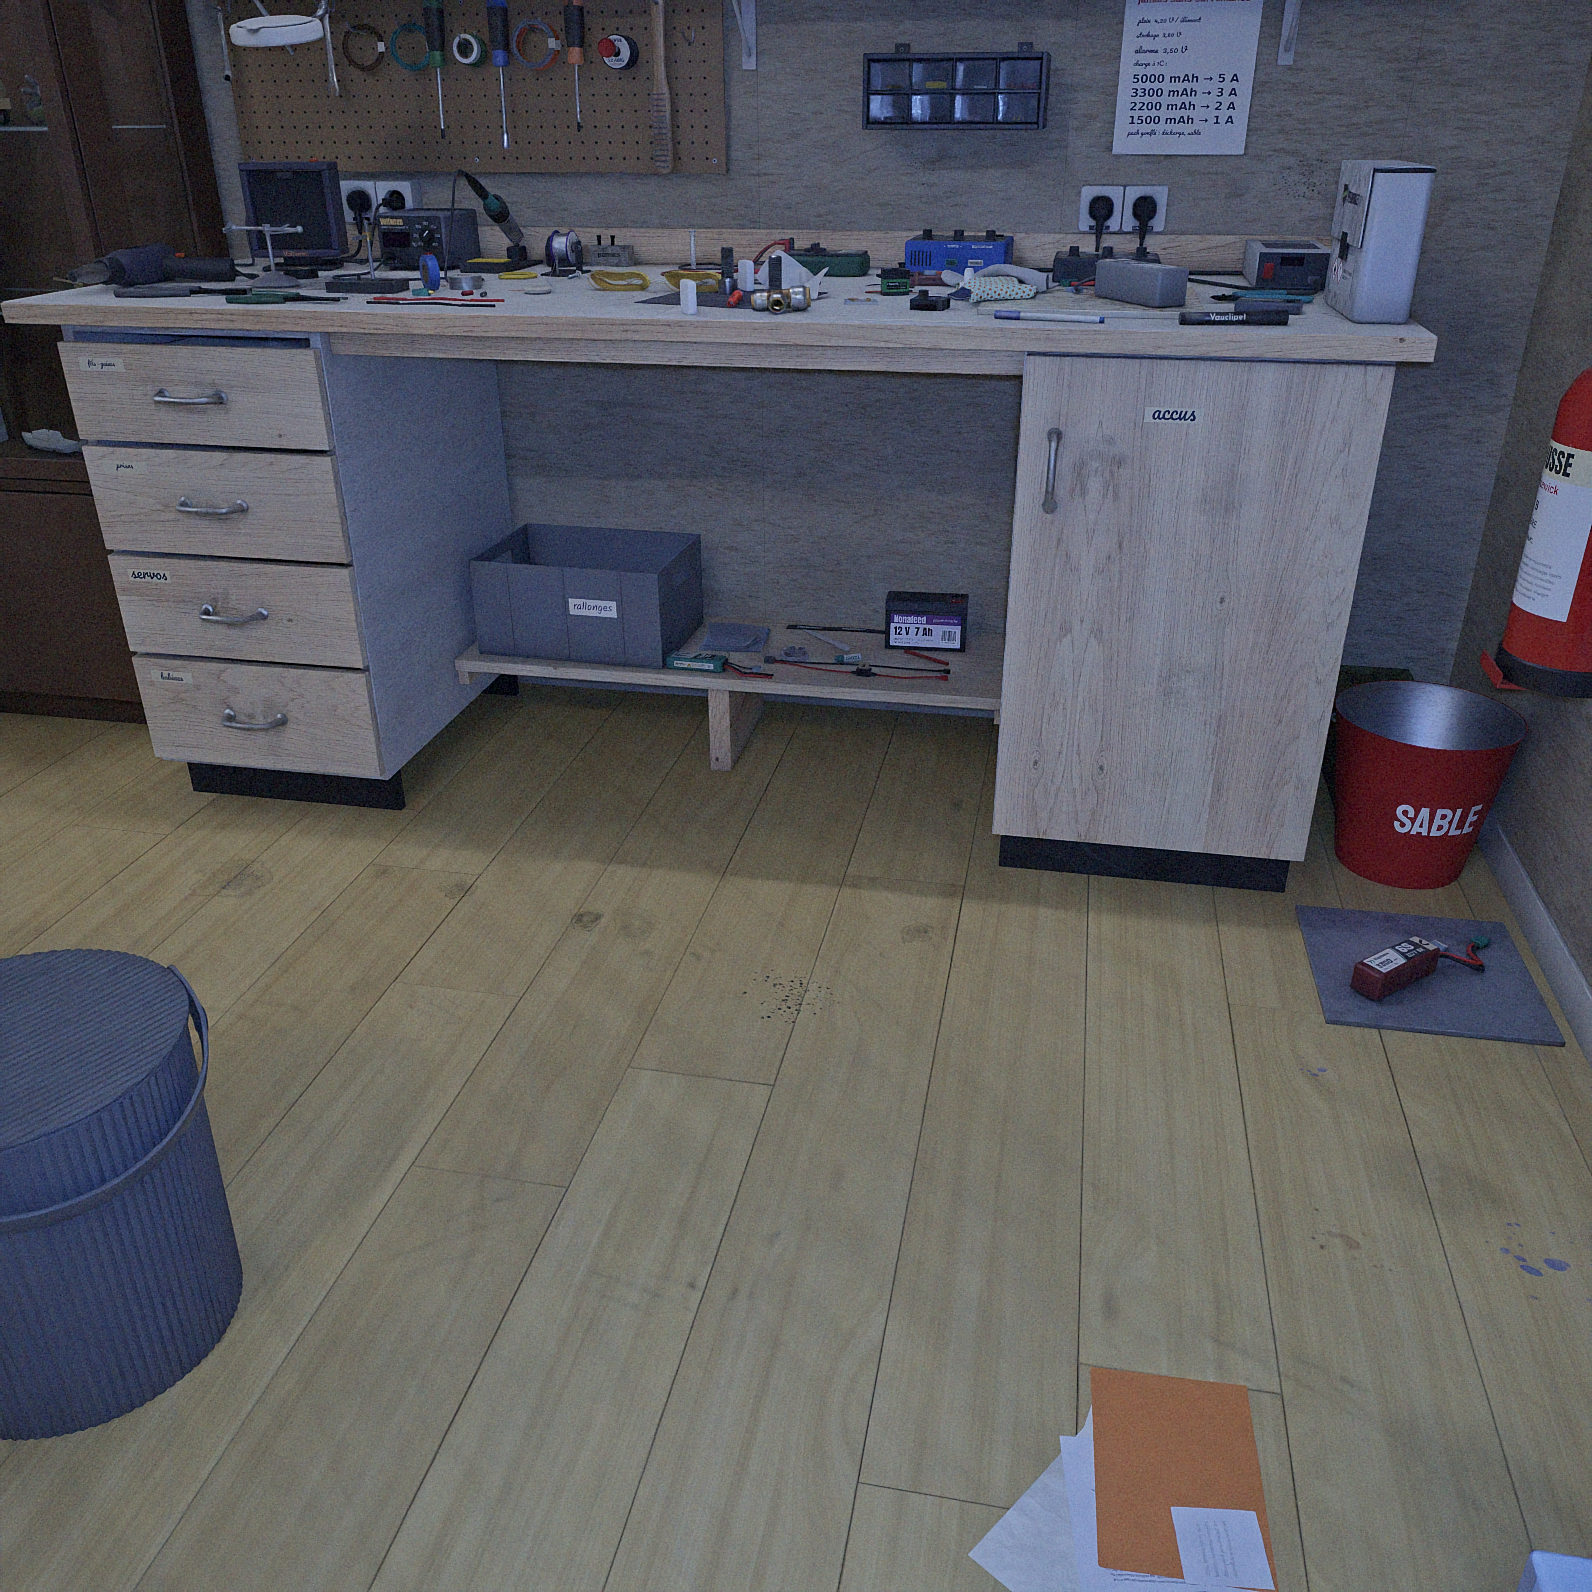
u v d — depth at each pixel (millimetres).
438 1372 1340
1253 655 1921
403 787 2495
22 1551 1176
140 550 2199
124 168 2596
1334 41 2156
